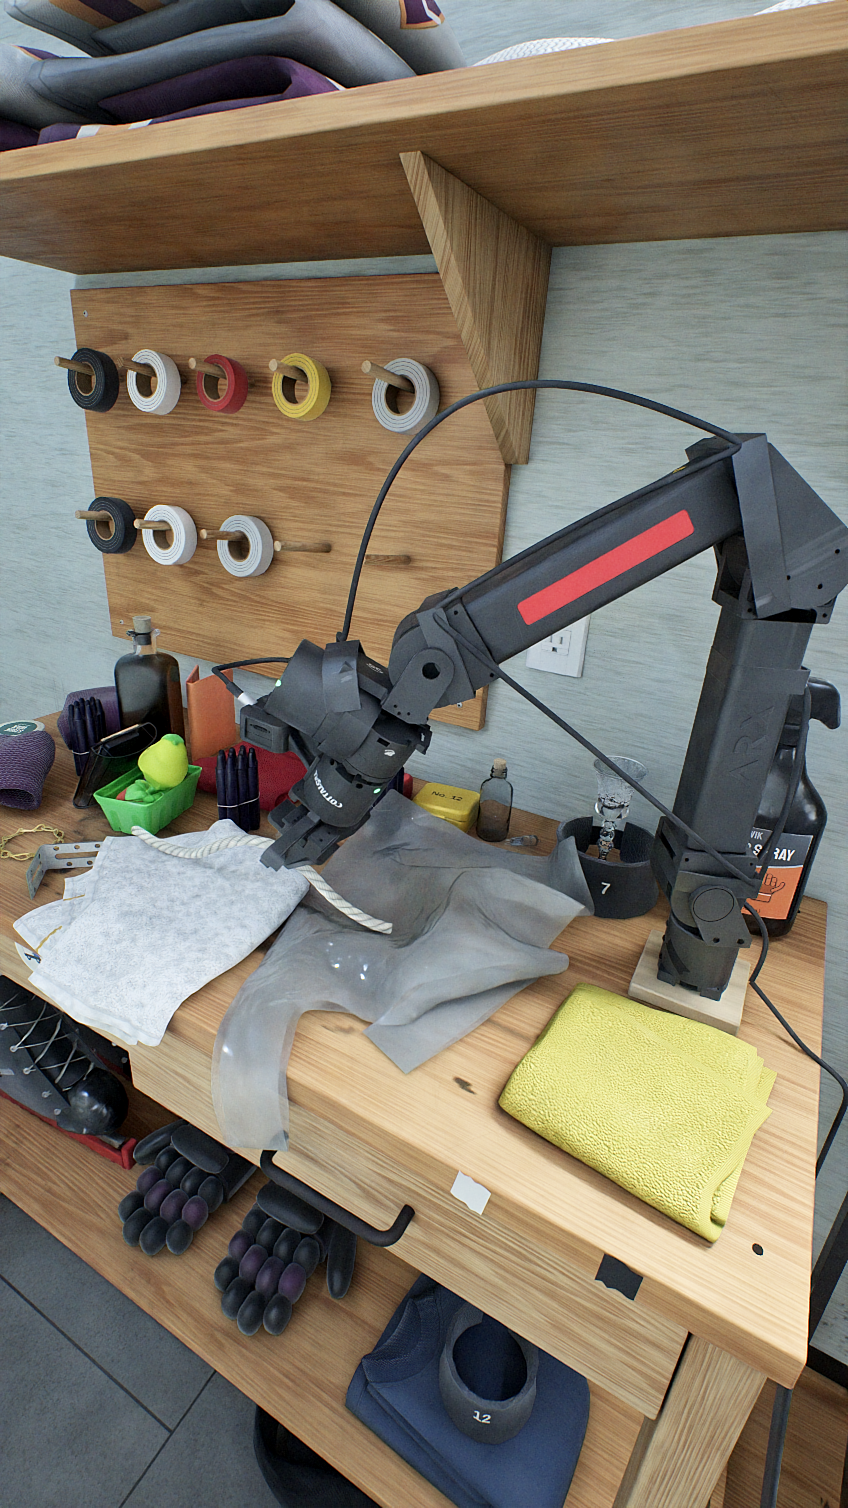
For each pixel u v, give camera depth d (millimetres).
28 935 650
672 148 454
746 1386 427
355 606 935
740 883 552
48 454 1157
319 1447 779
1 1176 1032
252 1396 823
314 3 477
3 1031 1008
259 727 573
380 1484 754
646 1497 512
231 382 837
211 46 507
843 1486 845
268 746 574
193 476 995
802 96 379
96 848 747
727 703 506
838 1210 907
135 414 1009
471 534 822
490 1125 499
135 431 1020
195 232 732
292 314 839
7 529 1275
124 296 950
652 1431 497
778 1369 391
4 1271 1114
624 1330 459
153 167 551
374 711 511
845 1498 830
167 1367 1014
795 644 485
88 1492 892
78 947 615
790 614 502
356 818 578
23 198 654
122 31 554
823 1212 919
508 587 473
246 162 527
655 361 692
